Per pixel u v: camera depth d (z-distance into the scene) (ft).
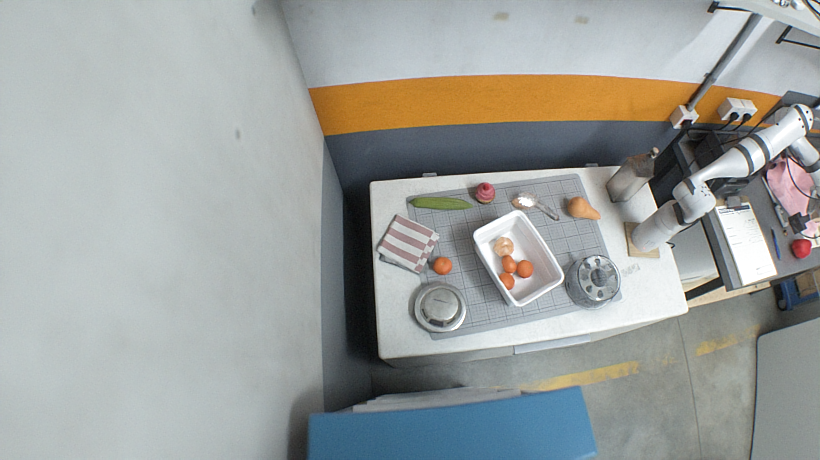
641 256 3.463
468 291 3.380
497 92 3.168
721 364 5.437
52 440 0.434
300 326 2.248
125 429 0.651
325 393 2.649
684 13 2.265
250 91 1.673
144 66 0.843
